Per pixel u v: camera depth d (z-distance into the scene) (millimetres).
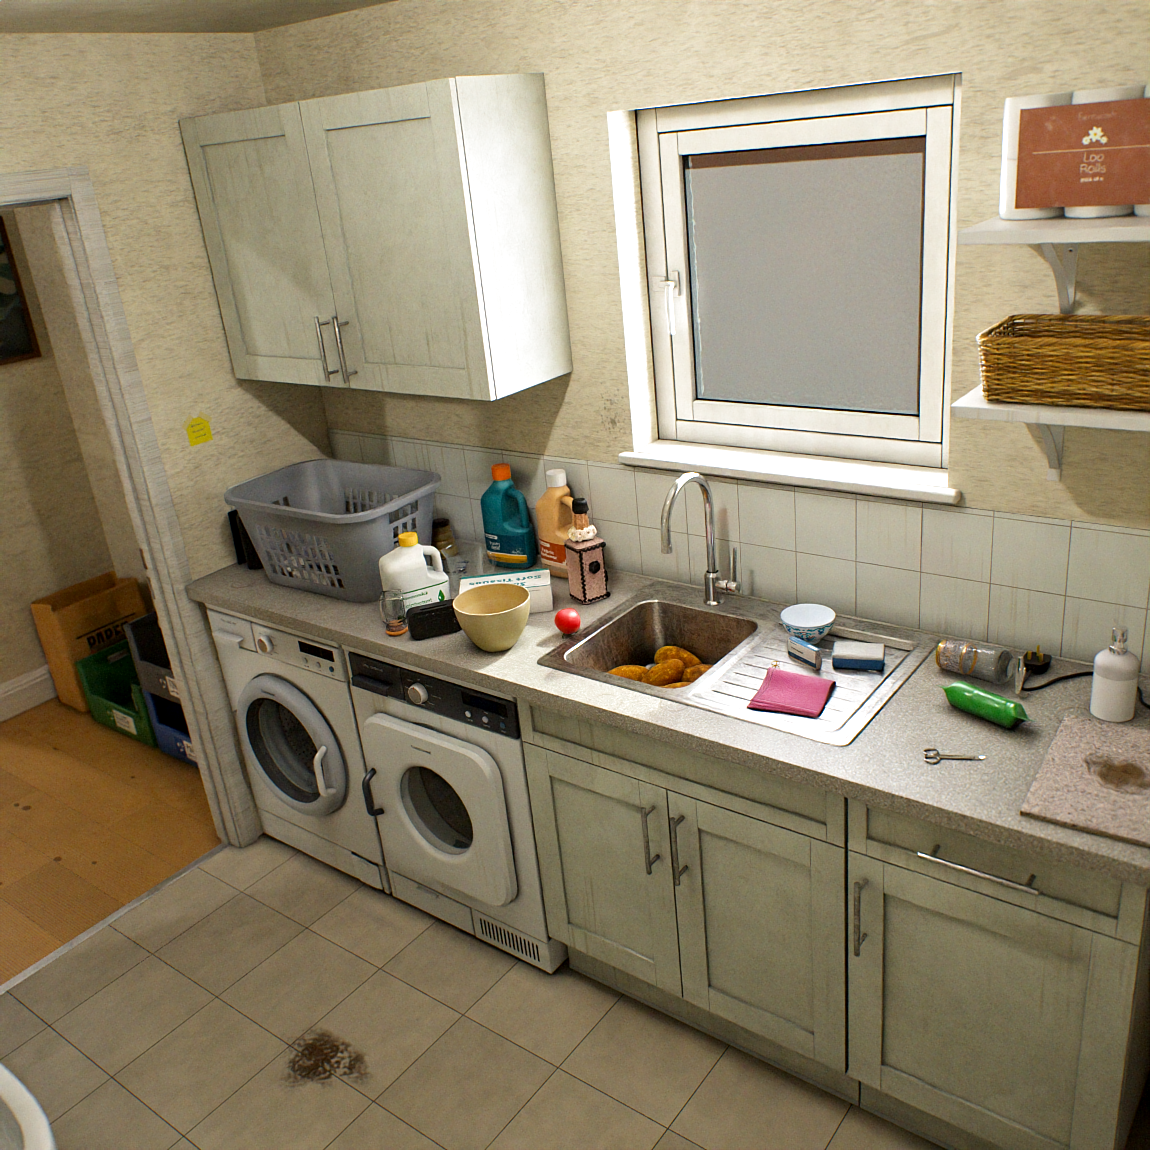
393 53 2738
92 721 4341
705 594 2633
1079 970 1809
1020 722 1985
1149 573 2062
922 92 2114
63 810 3748
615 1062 2507
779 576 2586
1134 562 2072
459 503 3190
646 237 2613
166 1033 2731
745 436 2646
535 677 2376
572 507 2654
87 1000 2869
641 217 2593
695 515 2674
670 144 2487
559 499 2820
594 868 2504
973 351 2121
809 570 2528
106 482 4489
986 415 1888
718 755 2070
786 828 2090
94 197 2723
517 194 2482
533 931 2744
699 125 2425
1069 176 1785
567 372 2734
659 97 2334
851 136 2230
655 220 2581
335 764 2984
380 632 2678
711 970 2382
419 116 2347
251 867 3338
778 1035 2314
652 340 2714
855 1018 2156
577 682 2335
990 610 2288
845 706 2141
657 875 2366
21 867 3459
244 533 3135
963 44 1935
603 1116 2374
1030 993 1886
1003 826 1743
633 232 2577
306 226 2696
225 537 3210
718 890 2276
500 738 2539
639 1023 2608
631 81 2361
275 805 3355
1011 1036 1945
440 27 2620
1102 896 1734
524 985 2762
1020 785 1838
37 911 3241
